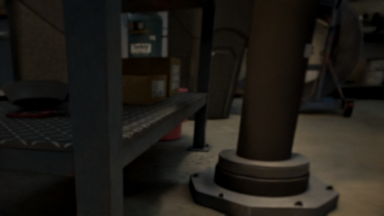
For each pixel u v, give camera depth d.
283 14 0.875
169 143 2.025
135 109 0.965
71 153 0.506
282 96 0.947
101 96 0.453
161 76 1.211
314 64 3.227
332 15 2.991
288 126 0.984
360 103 4.435
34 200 1.132
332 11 3.008
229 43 2.727
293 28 0.880
